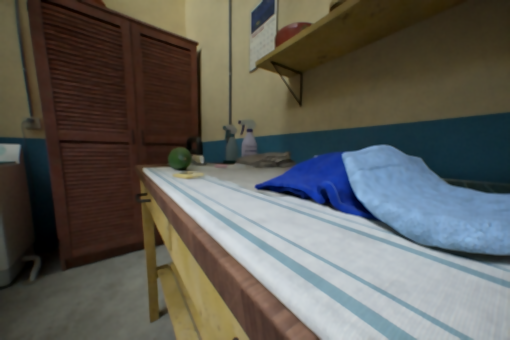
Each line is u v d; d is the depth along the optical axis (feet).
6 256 4.023
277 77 3.191
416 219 0.402
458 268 0.331
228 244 0.423
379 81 1.960
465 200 0.594
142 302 3.685
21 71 4.913
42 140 5.239
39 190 5.312
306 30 1.852
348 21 1.660
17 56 4.851
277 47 2.193
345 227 0.500
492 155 1.411
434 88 1.632
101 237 4.950
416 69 1.719
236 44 4.182
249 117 3.945
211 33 5.200
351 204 0.641
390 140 1.913
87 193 4.664
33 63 5.012
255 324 0.309
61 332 3.117
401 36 1.795
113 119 4.833
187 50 5.991
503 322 0.227
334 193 0.611
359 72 2.114
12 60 4.813
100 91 4.612
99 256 5.052
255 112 3.763
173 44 5.427
